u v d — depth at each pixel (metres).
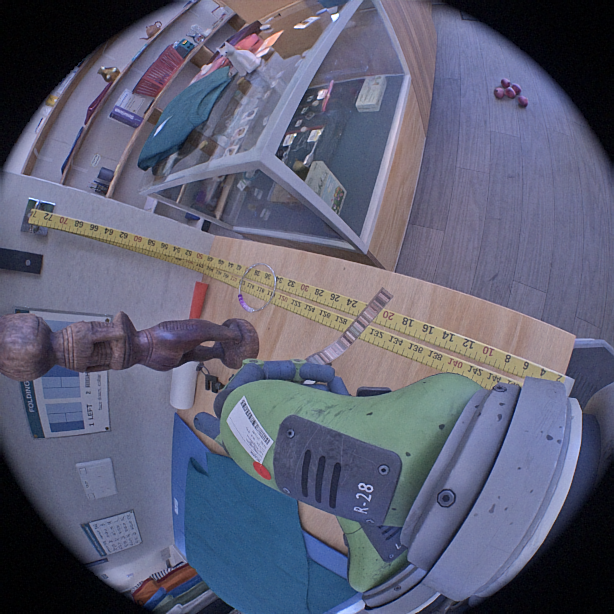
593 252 0.507
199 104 0.367
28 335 0.085
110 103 0.870
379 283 0.222
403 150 0.656
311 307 0.259
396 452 0.051
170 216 1.749
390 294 0.215
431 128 0.944
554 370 0.126
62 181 0.773
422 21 0.496
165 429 0.389
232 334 0.268
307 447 0.063
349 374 0.230
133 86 0.925
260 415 0.077
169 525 0.435
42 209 0.137
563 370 0.121
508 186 0.748
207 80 0.359
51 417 0.187
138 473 0.341
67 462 0.205
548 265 0.656
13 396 0.133
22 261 0.132
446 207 0.919
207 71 0.401
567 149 0.514
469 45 0.703
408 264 1.009
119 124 1.029
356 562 0.087
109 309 0.258
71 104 0.621
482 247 0.830
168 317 0.347
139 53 0.669
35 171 0.655
